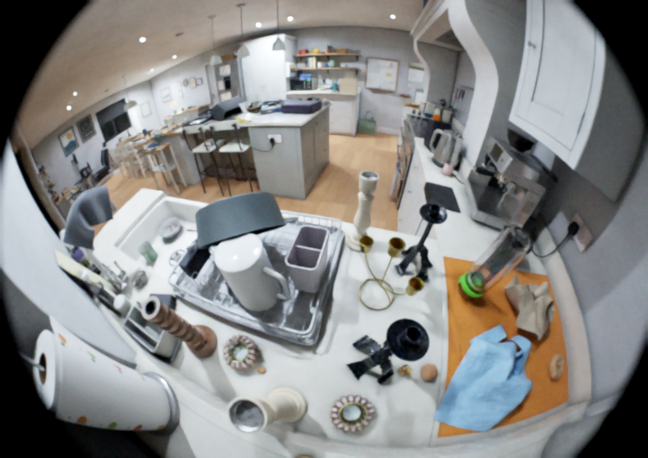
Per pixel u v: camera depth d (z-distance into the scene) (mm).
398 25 2114
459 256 622
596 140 154
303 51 3001
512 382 241
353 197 2374
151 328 395
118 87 2383
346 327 470
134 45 909
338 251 634
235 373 369
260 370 375
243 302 432
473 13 358
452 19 525
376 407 325
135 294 473
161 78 3746
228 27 1833
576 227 387
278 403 241
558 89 227
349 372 389
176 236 936
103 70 932
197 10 887
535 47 235
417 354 237
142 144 2561
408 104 2542
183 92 4137
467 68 1425
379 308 505
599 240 267
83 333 128
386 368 341
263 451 166
